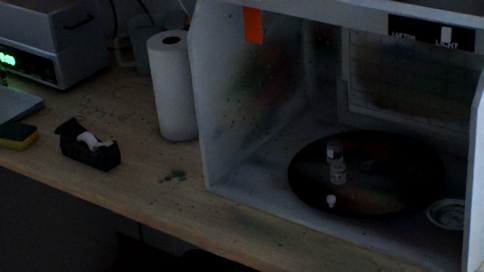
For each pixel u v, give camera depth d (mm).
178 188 1839
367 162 1787
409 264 1569
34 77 2300
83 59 2269
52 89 2285
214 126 1771
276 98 1937
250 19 1639
